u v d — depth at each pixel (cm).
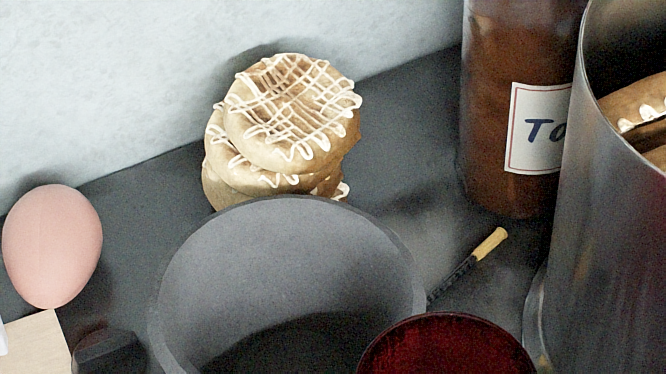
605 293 75.8
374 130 100.3
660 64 84.2
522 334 89.8
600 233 73.4
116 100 94.5
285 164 88.0
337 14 98.0
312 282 88.6
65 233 88.9
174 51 93.7
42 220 88.9
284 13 95.7
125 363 88.1
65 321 91.3
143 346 88.8
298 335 89.5
